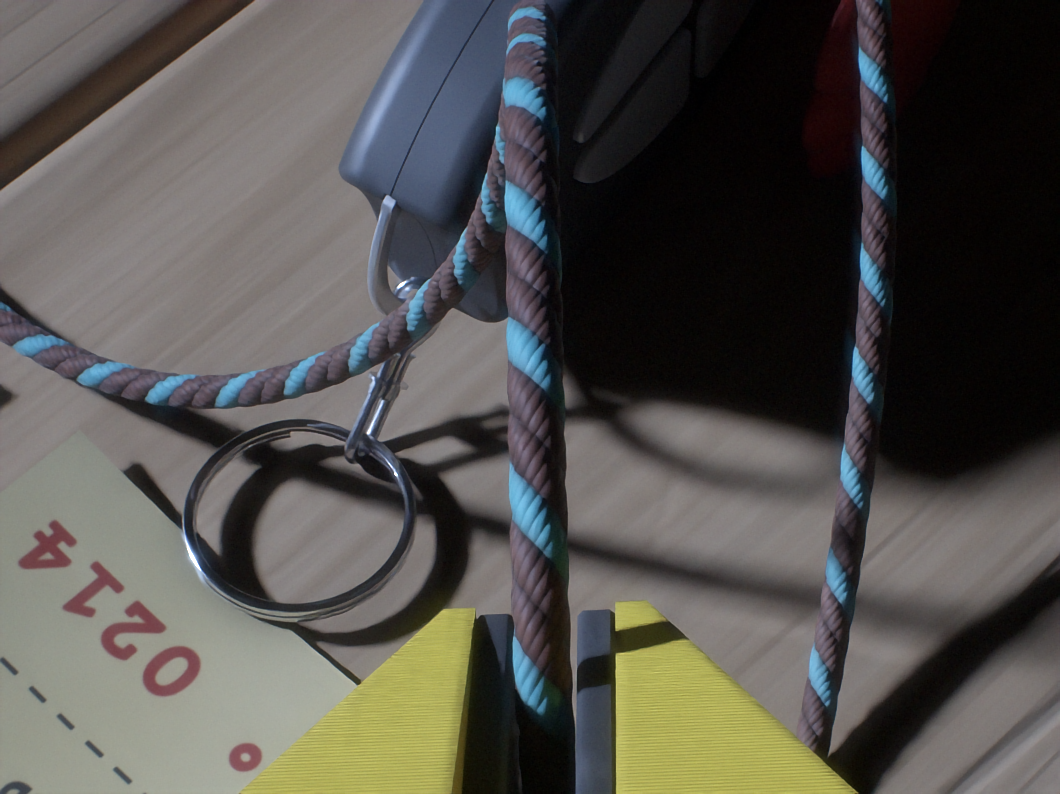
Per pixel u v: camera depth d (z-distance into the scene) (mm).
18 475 264
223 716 250
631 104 262
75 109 288
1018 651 253
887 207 248
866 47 250
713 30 271
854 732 250
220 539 260
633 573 258
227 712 250
